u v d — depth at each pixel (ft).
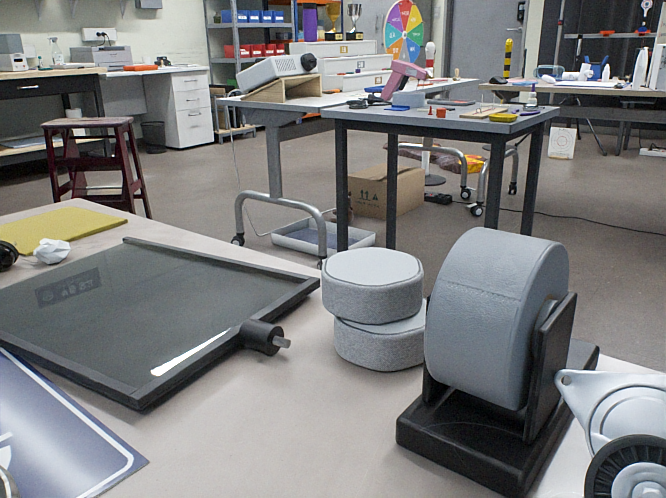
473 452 1.037
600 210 10.257
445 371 1.040
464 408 1.156
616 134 17.566
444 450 1.073
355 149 16.232
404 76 6.359
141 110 16.735
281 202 7.823
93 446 1.166
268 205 10.996
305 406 1.287
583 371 1.040
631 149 15.444
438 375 1.069
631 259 8.036
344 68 8.912
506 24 19.009
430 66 11.581
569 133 14.205
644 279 7.383
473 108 5.820
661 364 5.501
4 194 12.217
